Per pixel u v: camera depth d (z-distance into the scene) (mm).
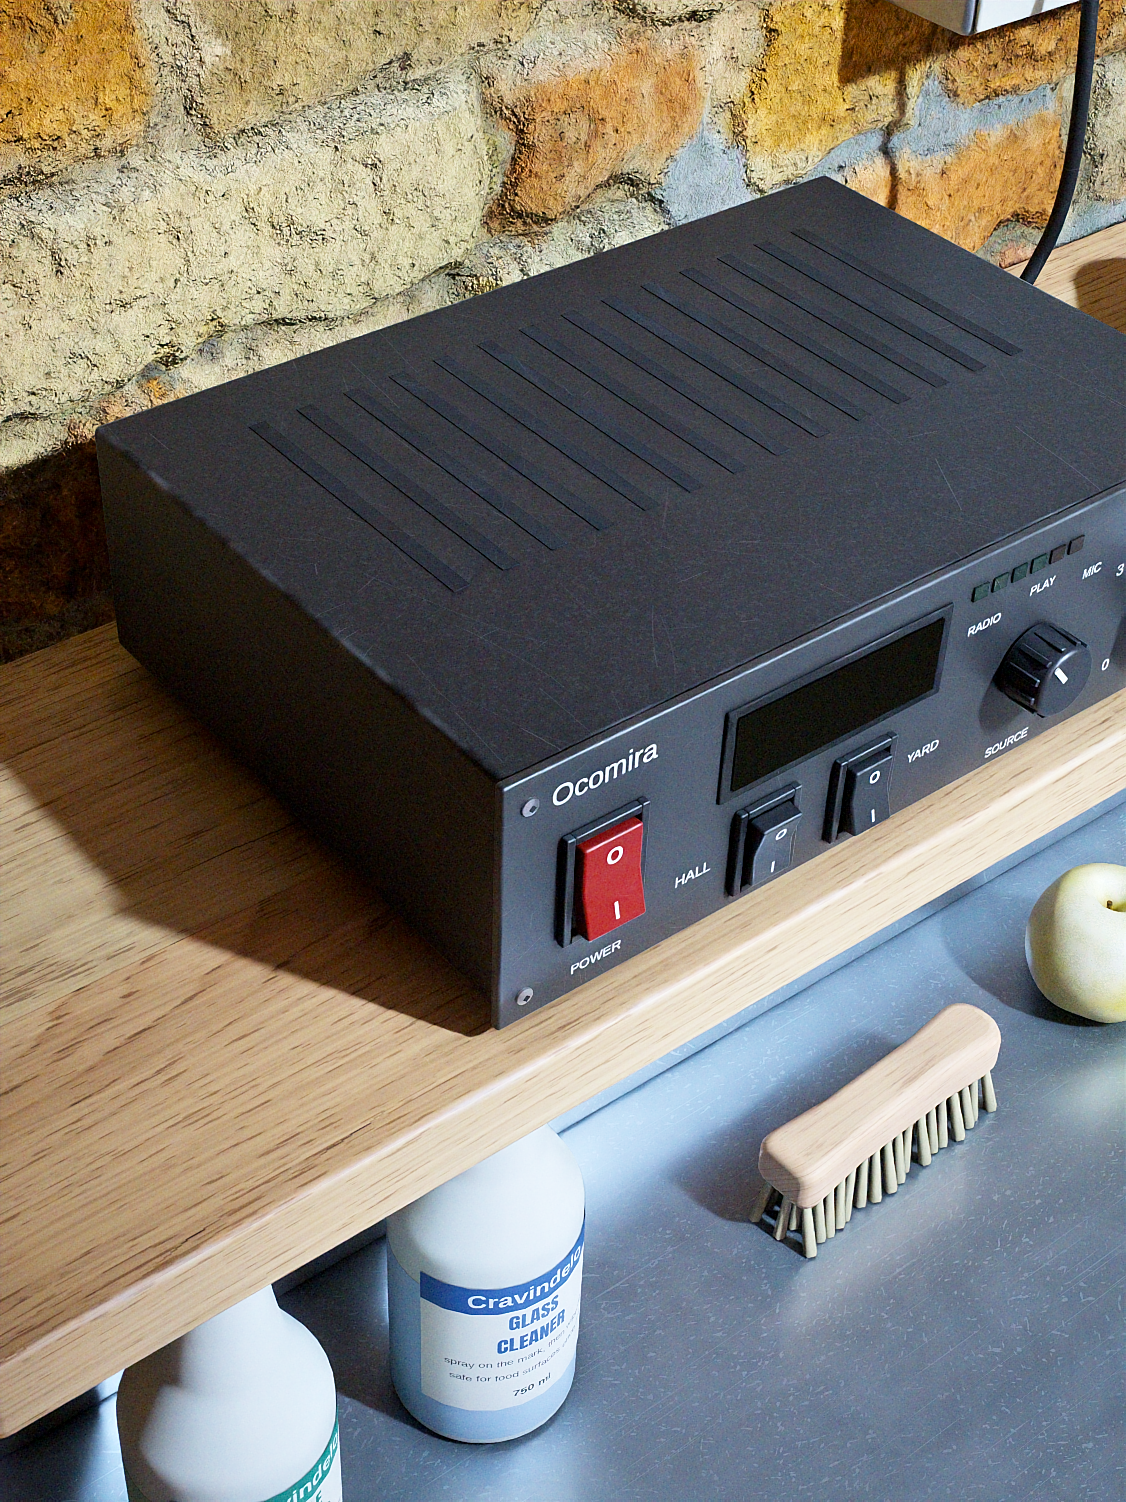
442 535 675
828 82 942
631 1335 1049
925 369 758
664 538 677
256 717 699
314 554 665
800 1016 1209
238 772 734
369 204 820
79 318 770
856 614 647
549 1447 1002
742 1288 1072
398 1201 632
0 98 712
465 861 622
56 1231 591
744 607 651
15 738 744
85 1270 581
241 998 657
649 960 674
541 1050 645
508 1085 637
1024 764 750
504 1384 971
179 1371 828
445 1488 985
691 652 634
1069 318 789
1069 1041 1201
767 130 935
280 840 710
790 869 695
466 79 834
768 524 684
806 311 787
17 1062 635
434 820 628
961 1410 1024
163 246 776
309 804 693
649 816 632
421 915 659
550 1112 658
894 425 731
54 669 773
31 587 809
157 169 765
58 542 809
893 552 675
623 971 670
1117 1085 1178
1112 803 1341
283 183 794
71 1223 593
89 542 817
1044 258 961
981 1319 1062
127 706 759
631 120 880
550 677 623
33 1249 586
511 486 696
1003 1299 1072
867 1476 996
